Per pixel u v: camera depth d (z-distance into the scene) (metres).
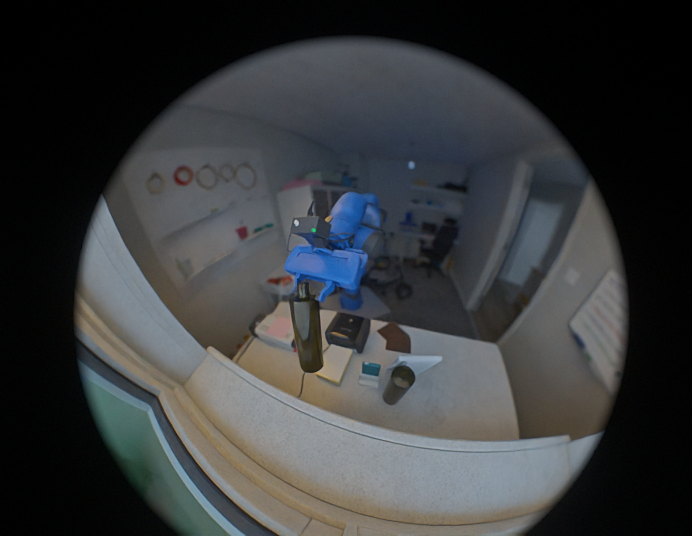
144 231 0.294
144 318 0.185
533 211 1.416
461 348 0.634
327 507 0.137
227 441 0.207
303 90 0.348
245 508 0.082
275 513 0.091
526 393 0.601
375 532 0.090
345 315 0.702
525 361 0.698
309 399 0.511
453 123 0.579
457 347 0.641
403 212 2.712
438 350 0.641
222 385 0.318
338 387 0.547
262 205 0.968
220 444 0.177
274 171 0.939
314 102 0.487
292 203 1.089
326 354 0.606
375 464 0.207
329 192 1.250
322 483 0.181
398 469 0.195
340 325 0.656
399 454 0.217
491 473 0.143
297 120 0.688
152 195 0.254
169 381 0.232
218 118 0.306
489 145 0.686
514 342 0.863
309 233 0.240
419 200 2.427
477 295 1.697
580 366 0.260
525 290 1.751
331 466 0.206
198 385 0.305
